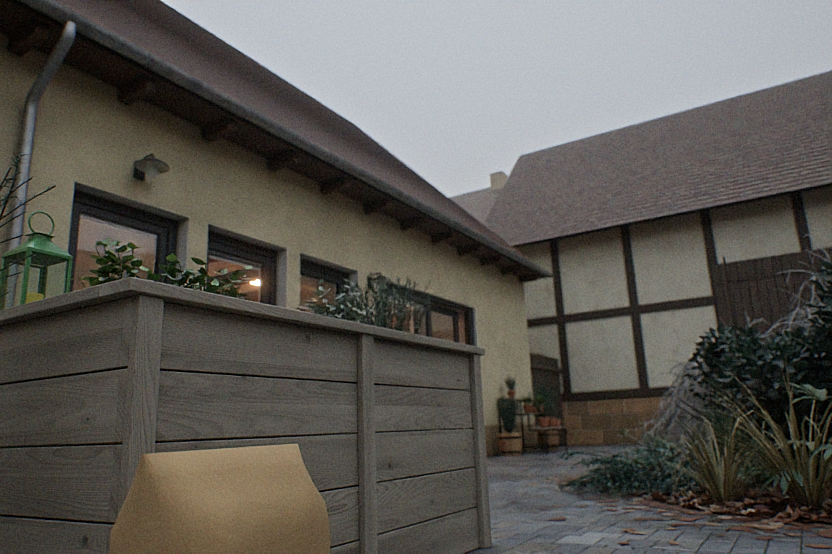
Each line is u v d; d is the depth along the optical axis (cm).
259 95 756.4
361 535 179.1
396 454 201.9
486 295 1037.6
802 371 343.3
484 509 242.7
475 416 250.6
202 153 558.7
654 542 237.7
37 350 145.3
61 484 130.5
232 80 715.4
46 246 178.8
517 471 628.7
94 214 477.4
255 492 83.3
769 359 373.4
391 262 800.9
